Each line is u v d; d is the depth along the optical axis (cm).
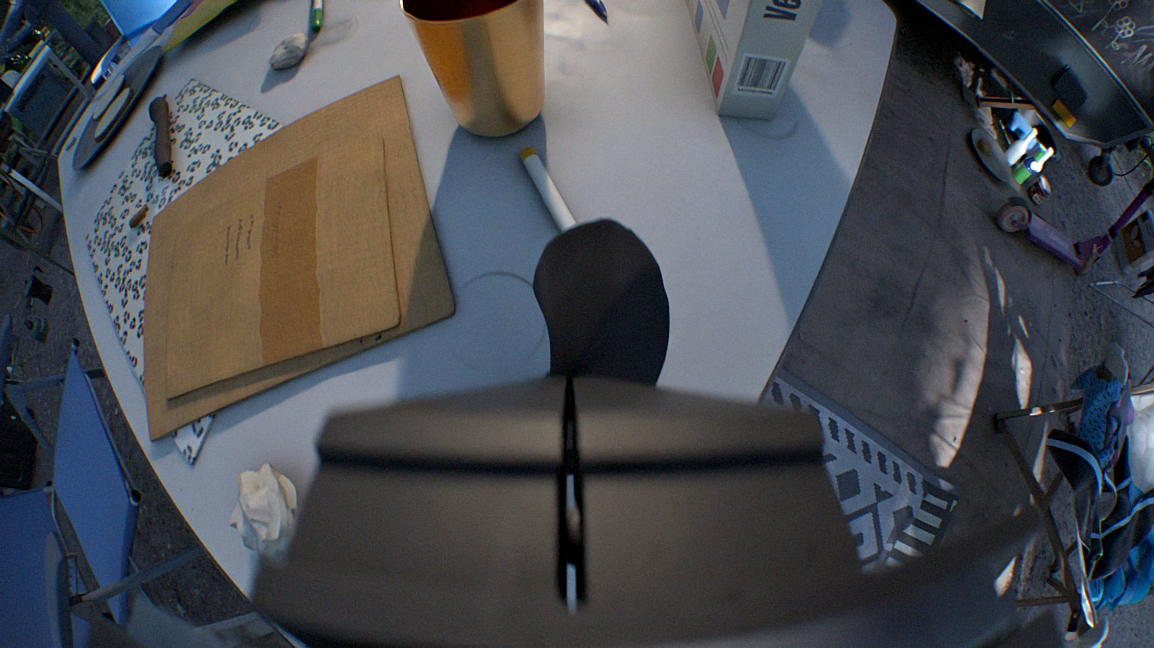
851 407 91.5
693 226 27.9
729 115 30.0
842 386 92.5
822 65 32.0
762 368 25.4
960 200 105.4
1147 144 66.3
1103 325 91.5
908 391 91.6
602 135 29.9
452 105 26.6
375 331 25.8
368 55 33.7
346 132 30.4
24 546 31.3
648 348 17.7
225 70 36.0
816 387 93.0
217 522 23.6
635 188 28.7
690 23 33.3
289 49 32.8
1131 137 47.0
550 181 27.9
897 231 102.4
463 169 29.5
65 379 52.0
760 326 26.1
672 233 27.8
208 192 30.0
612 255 14.5
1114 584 31.2
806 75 31.6
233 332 25.9
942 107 116.1
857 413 91.0
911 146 110.5
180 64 38.8
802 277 26.8
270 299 26.4
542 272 15.2
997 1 63.4
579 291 13.6
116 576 44.4
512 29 20.4
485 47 20.9
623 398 6.5
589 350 13.2
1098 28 35.0
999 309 95.9
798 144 29.5
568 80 31.4
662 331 18.2
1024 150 105.0
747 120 30.1
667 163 29.1
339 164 29.0
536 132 30.1
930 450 87.5
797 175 28.8
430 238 27.7
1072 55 51.4
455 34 19.6
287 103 32.8
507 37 20.8
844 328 96.2
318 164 29.1
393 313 26.1
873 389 92.2
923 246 101.2
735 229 27.8
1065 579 41.5
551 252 14.9
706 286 26.8
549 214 28.4
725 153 29.3
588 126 30.1
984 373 91.2
